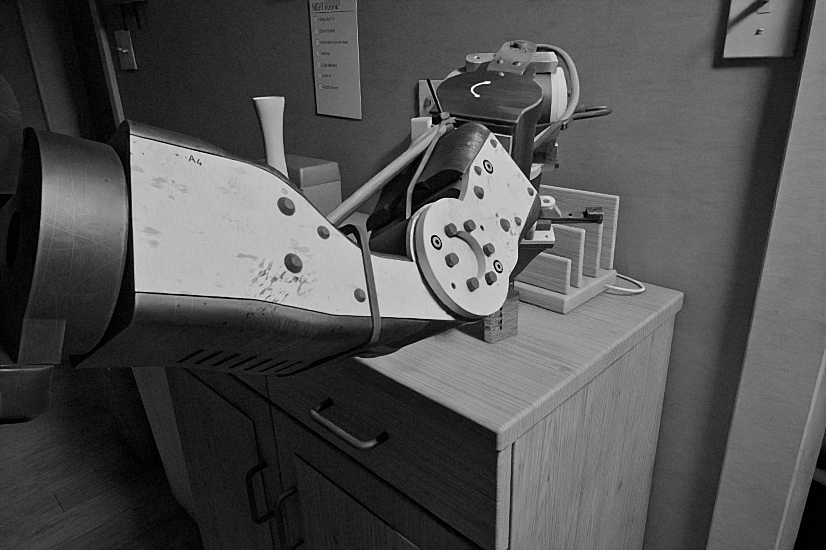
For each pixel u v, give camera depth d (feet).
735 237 2.248
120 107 6.369
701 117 2.214
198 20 4.686
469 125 1.022
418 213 0.847
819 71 1.871
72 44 8.412
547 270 2.293
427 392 1.788
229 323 0.588
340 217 0.950
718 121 2.176
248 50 4.293
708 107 2.187
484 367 1.912
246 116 4.574
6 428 6.717
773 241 2.104
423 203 0.975
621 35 2.341
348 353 0.738
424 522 2.075
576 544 2.286
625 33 2.328
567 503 2.122
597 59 2.439
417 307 0.776
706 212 2.299
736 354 2.371
